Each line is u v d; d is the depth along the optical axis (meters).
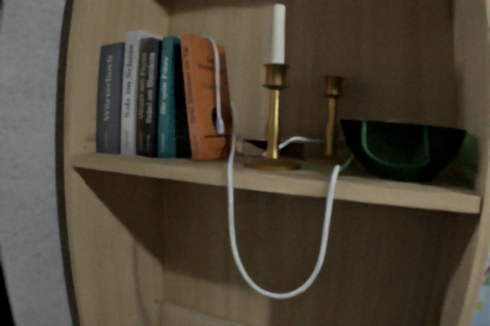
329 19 0.649
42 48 0.573
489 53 0.316
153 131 0.568
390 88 0.620
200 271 0.819
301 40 0.676
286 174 0.455
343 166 0.512
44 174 0.617
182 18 0.774
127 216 0.729
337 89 0.581
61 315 0.657
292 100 0.696
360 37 0.631
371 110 0.639
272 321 0.761
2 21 0.472
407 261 0.636
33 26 0.541
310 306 0.723
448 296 0.451
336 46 0.651
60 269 0.661
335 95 0.579
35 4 0.533
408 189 0.377
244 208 0.759
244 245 0.768
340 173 0.485
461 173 0.482
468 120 0.445
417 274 0.630
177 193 0.821
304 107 0.688
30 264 0.585
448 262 0.502
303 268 0.721
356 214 0.669
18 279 0.554
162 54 0.556
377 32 0.617
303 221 0.712
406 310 0.643
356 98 0.648
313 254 0.710
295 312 0.737
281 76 0.490
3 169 0.522
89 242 0.626
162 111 0.565
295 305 0.736
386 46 0.614
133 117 0.591
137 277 0.767
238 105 0.741
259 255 0.756
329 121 0.596
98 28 0.593
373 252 0.662
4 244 0.526
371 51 0.626
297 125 0.697
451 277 0.457
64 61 0.632
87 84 0.591
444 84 0.579
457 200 0.350
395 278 0.648
